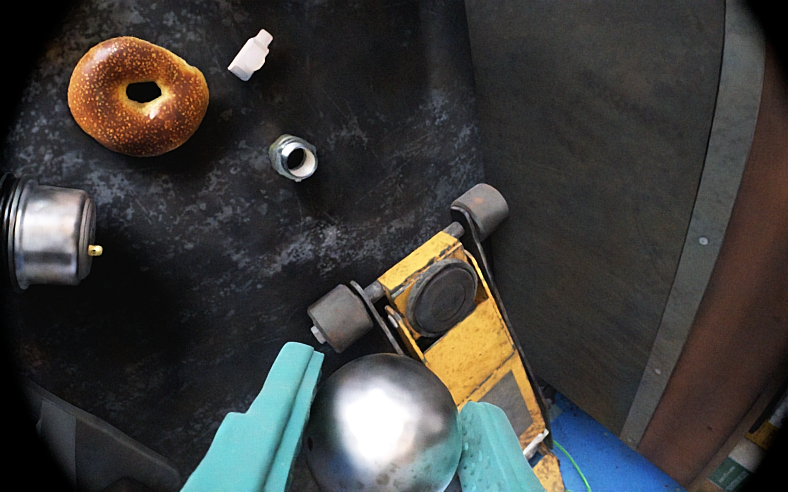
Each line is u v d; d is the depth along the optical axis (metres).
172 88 0.275
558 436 0.949
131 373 0.361
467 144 0.506
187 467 0.447
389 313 0.468
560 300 0.540
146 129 0.271
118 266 0.318
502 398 0.574
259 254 0.397
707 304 0.343
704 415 0.403
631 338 0.452
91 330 0.322
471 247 0.518
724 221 0.289
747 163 0.257
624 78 0.308
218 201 0.351
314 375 0.085
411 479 0.077
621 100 0.321
